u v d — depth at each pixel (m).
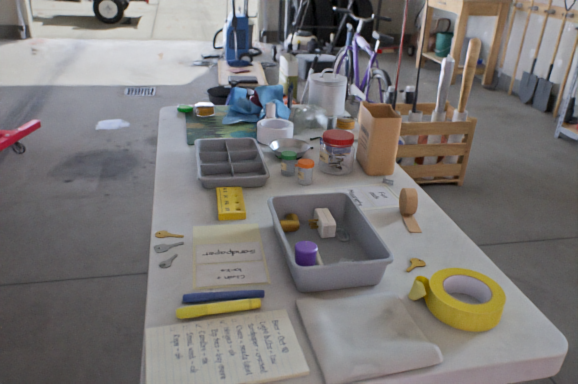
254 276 0.843
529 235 2.494
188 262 0.871
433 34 5.988
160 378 0.633
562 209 2.772
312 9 6.439
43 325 1.739
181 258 0.880
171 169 1.208
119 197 2.600
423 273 0.882
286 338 0.709
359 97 3.786
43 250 2.139
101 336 1.708
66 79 4.533
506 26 5.032
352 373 0.655
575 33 4.163
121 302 1.870
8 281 1.941
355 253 0.921
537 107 4.534
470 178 3.079
